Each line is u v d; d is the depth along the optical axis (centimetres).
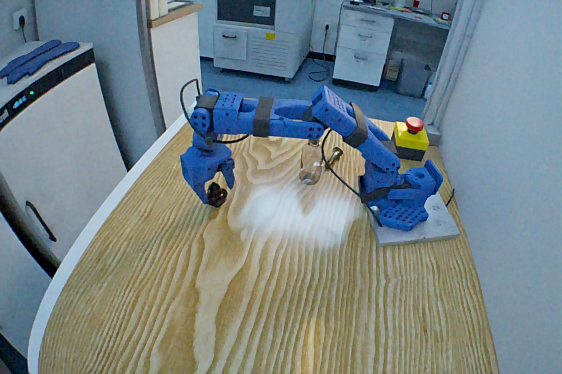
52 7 76.0
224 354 24.9
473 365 26.8
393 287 36.1
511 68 39.9
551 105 29.9
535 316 24.2
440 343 29.5
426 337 30.2
